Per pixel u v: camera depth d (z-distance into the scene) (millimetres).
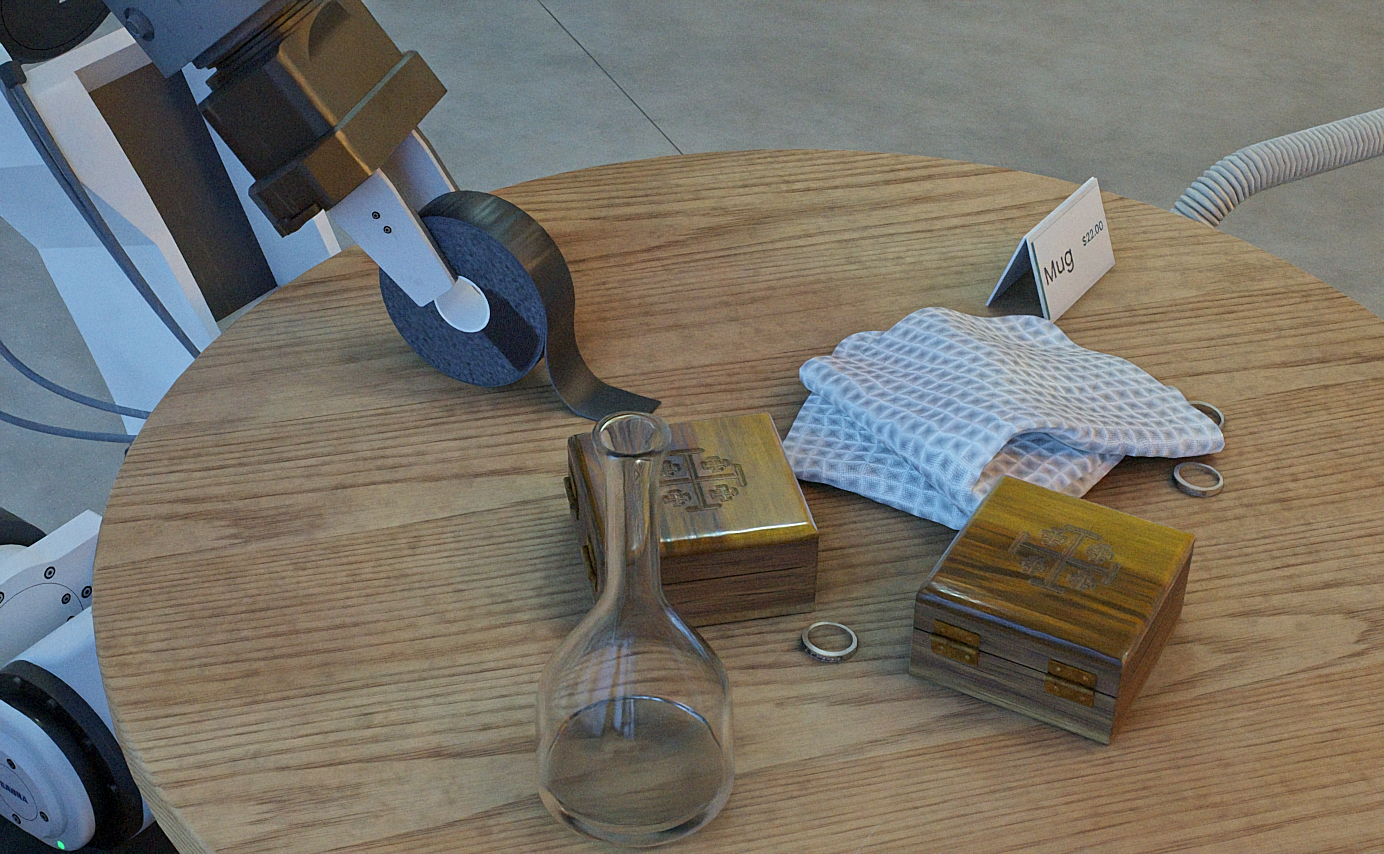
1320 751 745
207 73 1109
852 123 2733
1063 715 749
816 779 734
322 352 952
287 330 967
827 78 2839
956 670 764
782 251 1025
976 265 1015
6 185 1066
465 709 762
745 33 2954
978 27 2974
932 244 1031
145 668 779
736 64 2873
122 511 856
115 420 2188
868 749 746
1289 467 883
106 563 829
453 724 756
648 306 984
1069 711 747
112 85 1090
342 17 884
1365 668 780
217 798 725
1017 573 761
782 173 1089
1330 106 2781
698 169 1092
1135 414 883
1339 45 2935
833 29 2966
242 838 710
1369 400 923
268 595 814
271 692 769
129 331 1100
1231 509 859
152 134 1106
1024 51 2911
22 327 2332
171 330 1042
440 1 3040
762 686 773
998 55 2900
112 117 1089
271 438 898
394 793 728
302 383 932
